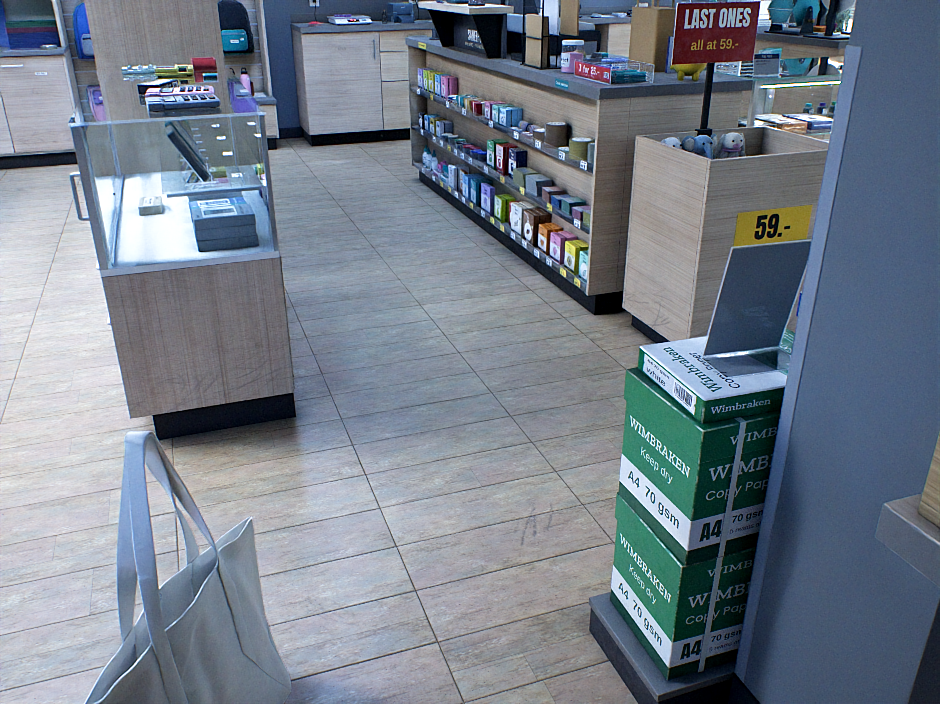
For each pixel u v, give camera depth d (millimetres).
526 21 3564
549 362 2958
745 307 1370
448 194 4952
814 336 1208
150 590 1222
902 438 1080
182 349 2380
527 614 1808
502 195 4184
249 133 6310
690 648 1506
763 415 1327
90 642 1742
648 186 2932
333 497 2213
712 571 1433
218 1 6291
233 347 2429
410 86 5244
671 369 1379
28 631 1772
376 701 1597
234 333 2413
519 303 3479
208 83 3316
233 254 2331
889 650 1157
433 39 4932
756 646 1461
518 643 1731
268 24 6508
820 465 1236
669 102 3056
